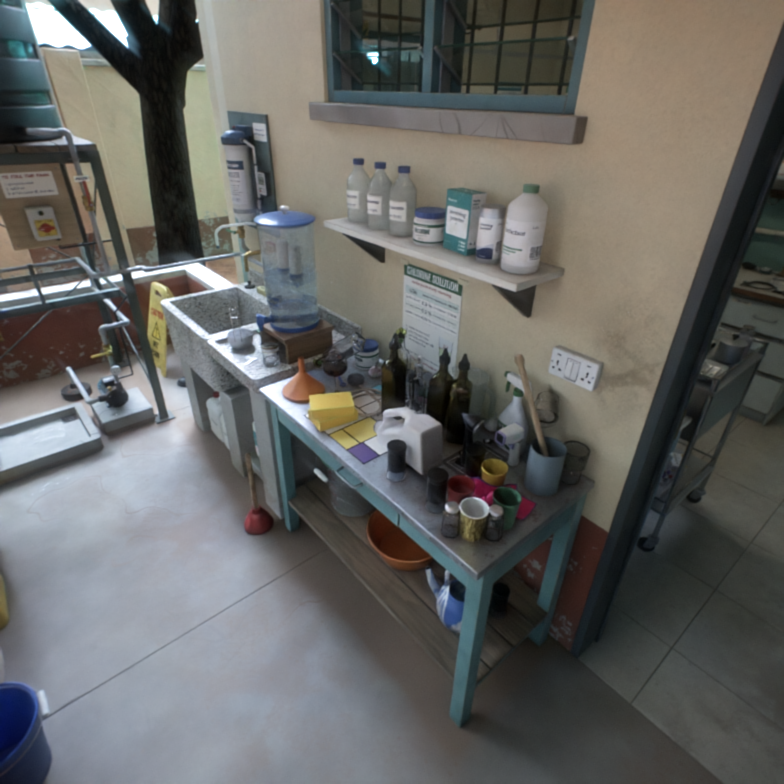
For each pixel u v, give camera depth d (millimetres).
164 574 2154
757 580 2184
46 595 2063
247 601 2046
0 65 2149
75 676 1787
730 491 2665
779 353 2996
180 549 2270
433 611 1799
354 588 2105
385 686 1766
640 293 1254
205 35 2493
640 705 1732
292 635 1923
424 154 1649
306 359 2154
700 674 1828
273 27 2053
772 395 3093
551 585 1736
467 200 1410
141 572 2162
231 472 2725
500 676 1803
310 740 1620
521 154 1382
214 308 2886
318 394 1789
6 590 2083
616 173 1207
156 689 1750
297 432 1924
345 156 1964
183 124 4406
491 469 1487
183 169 4462
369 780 1531
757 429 3161
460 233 1469
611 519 1544
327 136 2010
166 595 2066
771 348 3018
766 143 1010
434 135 1592
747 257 3421
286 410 1847
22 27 2246
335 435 1713
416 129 1577
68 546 2279
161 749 1596
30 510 2467
